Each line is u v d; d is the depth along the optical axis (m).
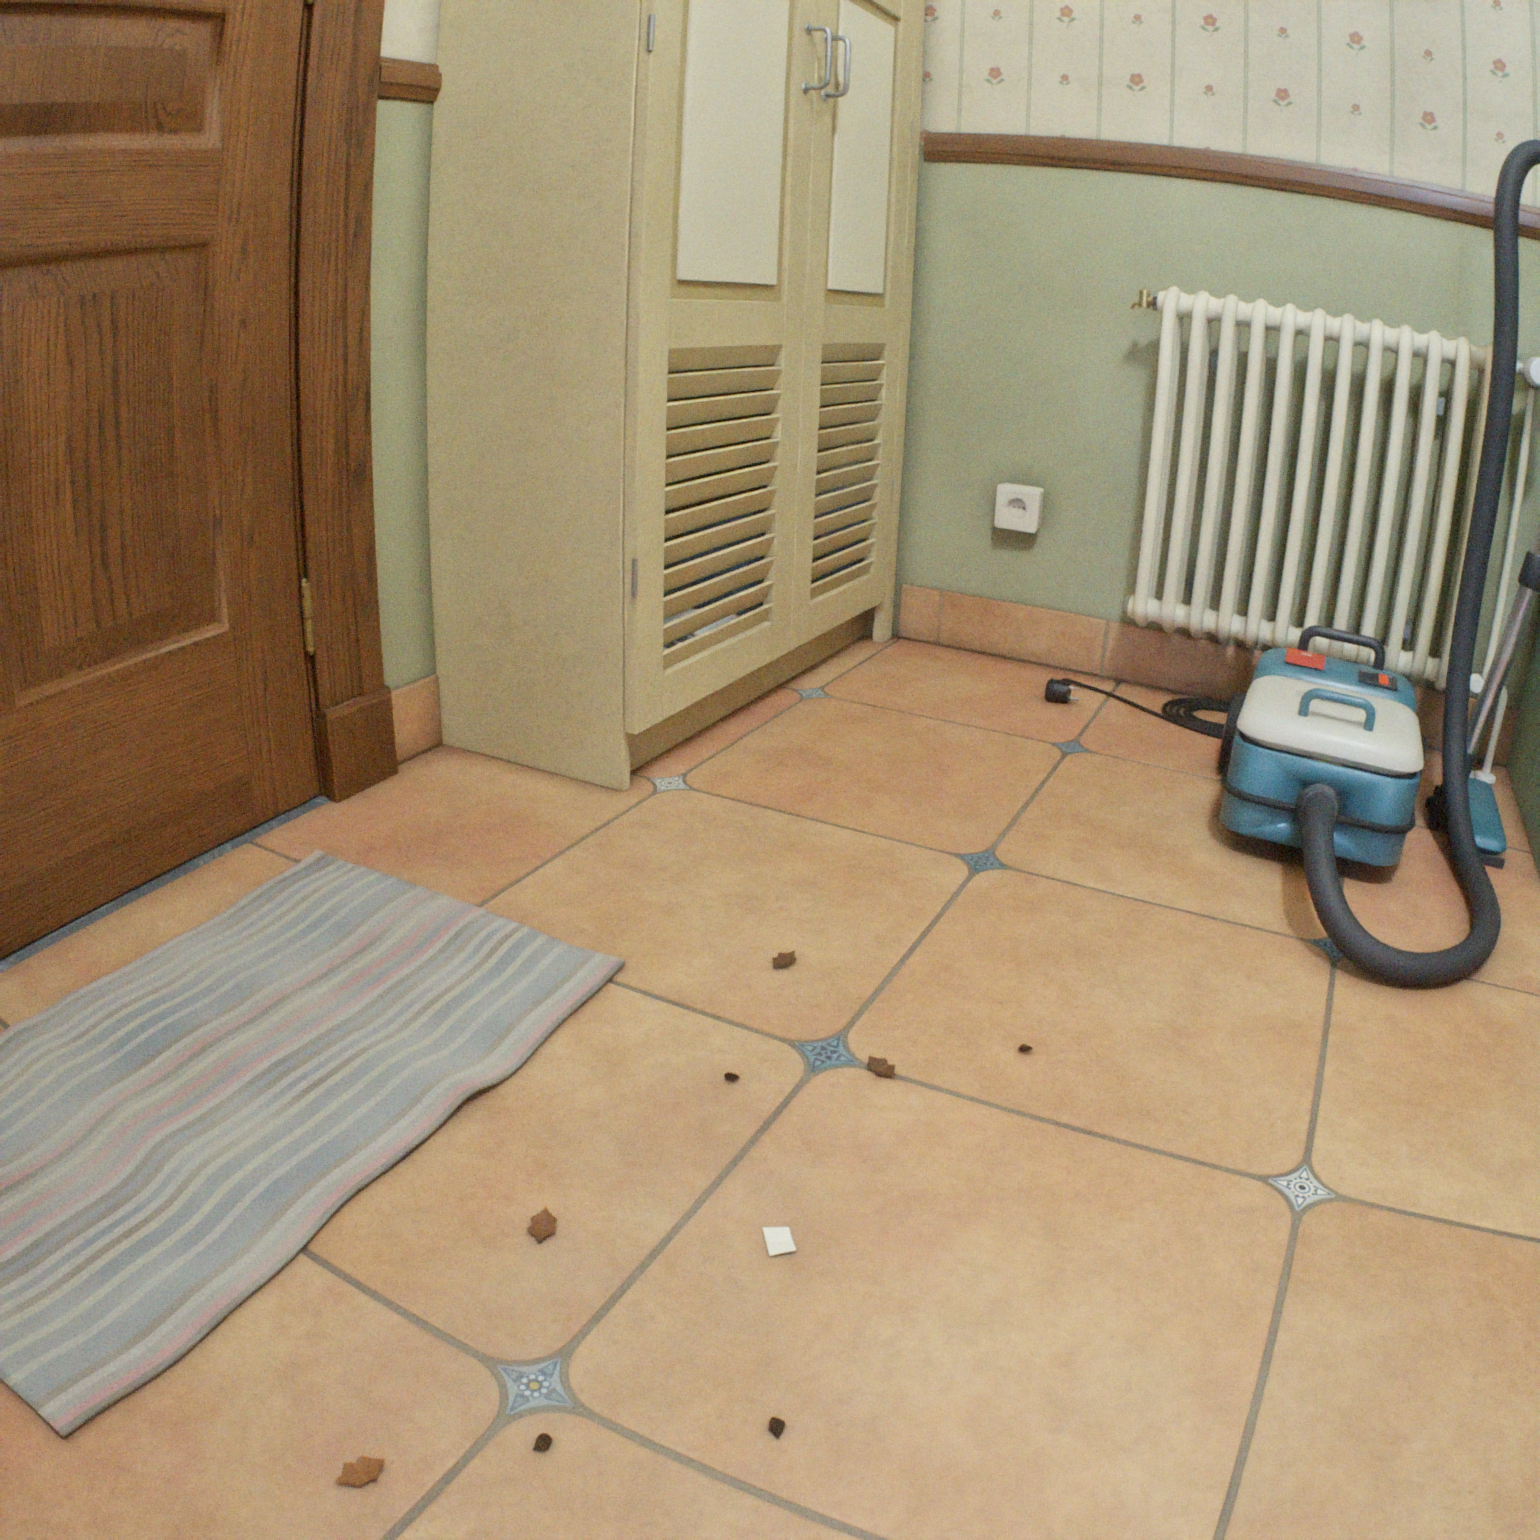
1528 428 1.530
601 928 1.242
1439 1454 0.600
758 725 1.828
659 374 1.381
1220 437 1.748
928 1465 0.638
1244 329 1.794
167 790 1.253
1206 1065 1.042
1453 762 1.472
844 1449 0.650
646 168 1.241
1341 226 1.644
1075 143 1.791
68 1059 0.924
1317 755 1.366
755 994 1.140
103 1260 0.715
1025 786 1.647
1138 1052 1.063
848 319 1.820
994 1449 0.649
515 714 1.615
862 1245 0.828
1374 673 1.572
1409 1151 0.908
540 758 1.621
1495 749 1.817
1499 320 1.287
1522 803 1.626
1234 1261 0.801
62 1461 0.542
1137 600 1.911
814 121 1.560
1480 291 1.568
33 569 1.019
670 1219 0.845
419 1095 0.943
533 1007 1.086
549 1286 0.770
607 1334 0.733
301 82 1.126
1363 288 1.668
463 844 1.407
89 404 1.028
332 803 1.496
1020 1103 0.992
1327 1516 0.570
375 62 1.192
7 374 0.924
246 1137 0.874
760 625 1.801
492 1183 0.866
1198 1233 0.833
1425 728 1.872
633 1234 0.827
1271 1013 1.123
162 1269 0.720
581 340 1.359
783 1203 0.868
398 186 1.329
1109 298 1.884
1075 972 1.195
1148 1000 1.147
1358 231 1.633
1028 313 1.960
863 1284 0.790
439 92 1.318
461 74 1.294
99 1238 0.735
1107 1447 0.645
